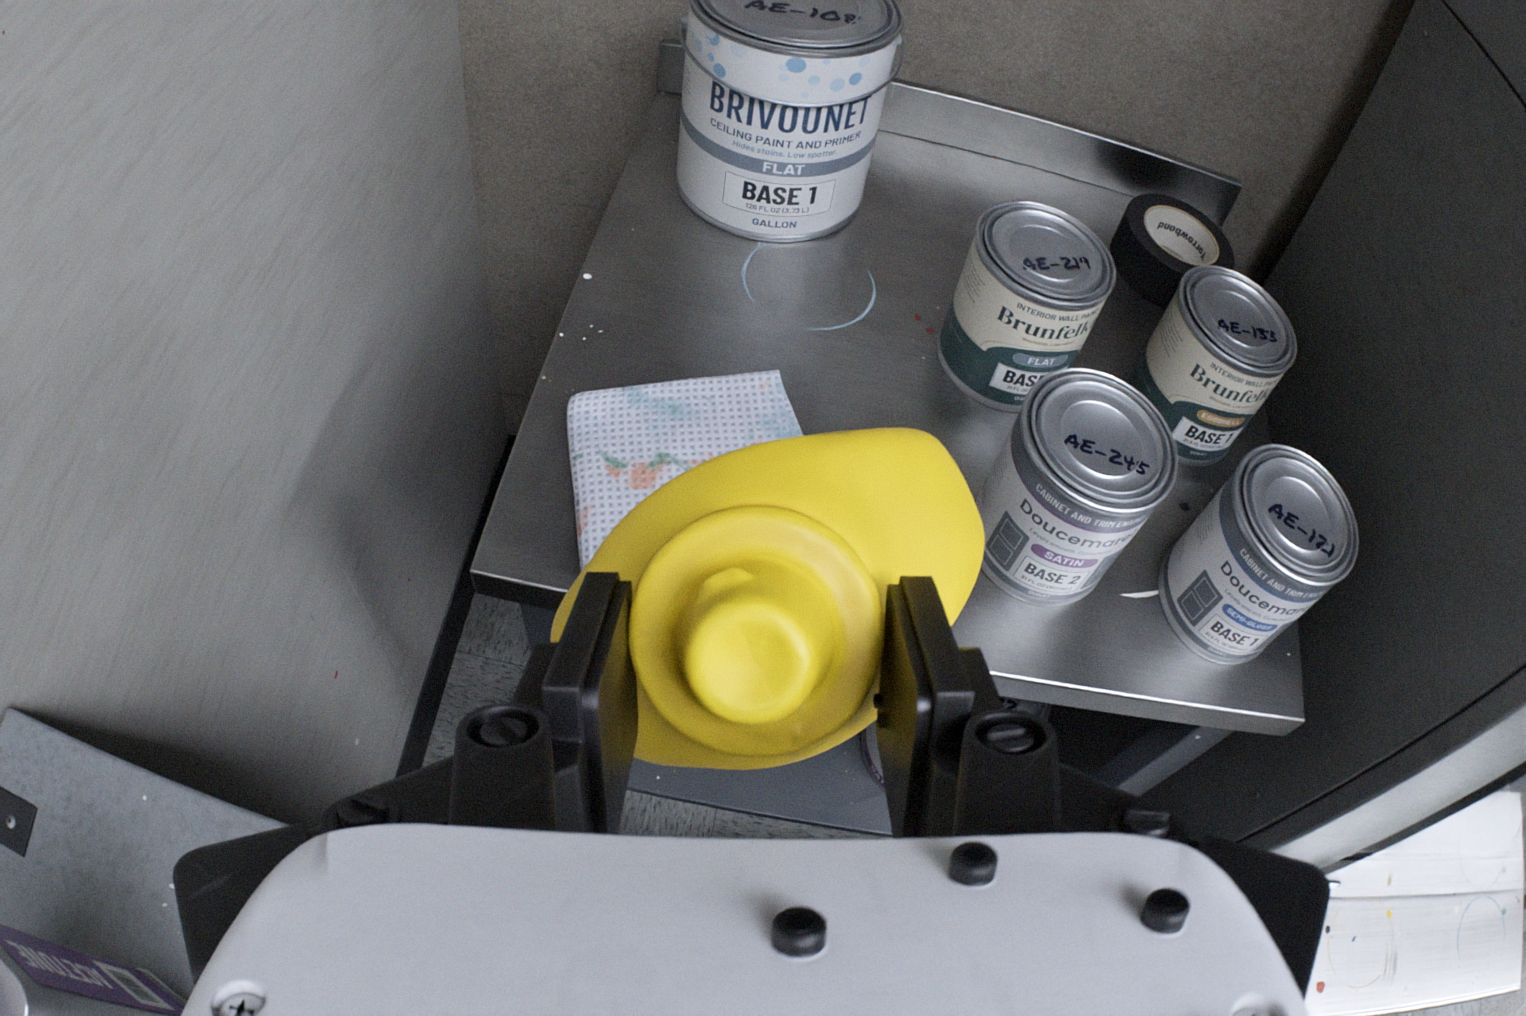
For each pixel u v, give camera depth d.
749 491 0.168
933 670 0.128
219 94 0.518
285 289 0.694
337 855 0.084
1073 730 1.266
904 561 0.173
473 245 1.132
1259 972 0.066
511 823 0.101
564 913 0.077
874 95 0.701
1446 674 0.511
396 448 1.028
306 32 0.600
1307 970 0.081
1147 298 0.812
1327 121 0.766
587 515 0.632
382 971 0.068
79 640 0.490
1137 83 0.806
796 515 0.154
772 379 0.696
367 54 0.710
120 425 0.507
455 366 1.174
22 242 0.370
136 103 0.433
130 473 0.529
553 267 1.177
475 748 0.114
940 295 0.784
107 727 0.529
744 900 0.079
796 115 0.686
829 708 0.154
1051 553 0.590
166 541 0.588
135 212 0.468
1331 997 0.731
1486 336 0.506
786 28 0.652
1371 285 0.677
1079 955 0.070
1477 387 0.516
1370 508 0.653
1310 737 0.679
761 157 0.724
